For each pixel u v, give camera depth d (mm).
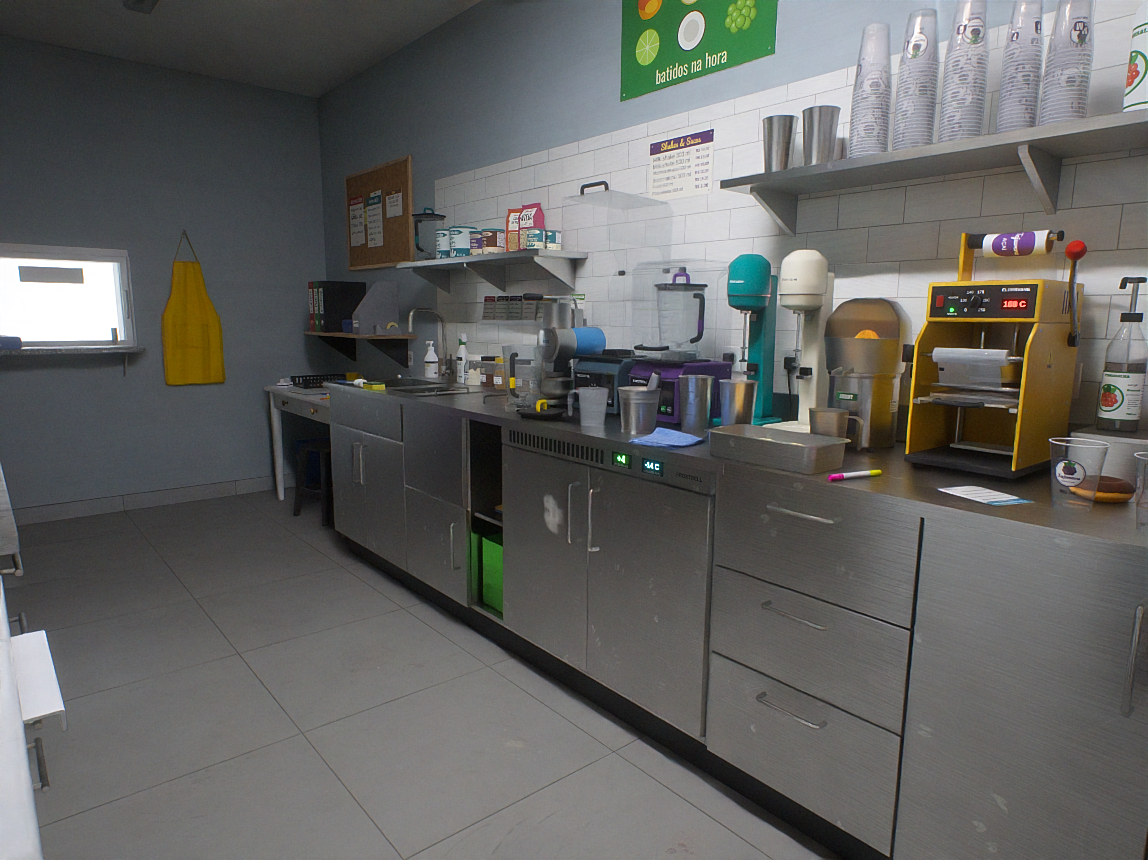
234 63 4276
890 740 1480
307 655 2638
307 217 5009
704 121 2466
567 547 2248
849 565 1512
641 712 2161
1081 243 1413
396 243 4244
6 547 1101
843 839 1668
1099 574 1171
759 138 2307
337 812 1811
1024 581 1257
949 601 1360
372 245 4485
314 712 2263
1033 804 1282
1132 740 1158
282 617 2965
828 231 2157
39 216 4064
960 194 1866
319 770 1976
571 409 2644
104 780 1925
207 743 2094
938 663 1388
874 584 1473
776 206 2159
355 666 2560
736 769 1896
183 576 3413
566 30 2956
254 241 4809
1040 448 1579
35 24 3722
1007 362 1509
